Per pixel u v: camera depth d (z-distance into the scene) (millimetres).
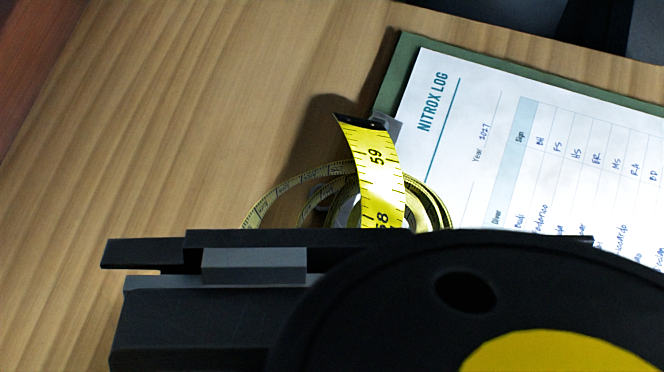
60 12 467
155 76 479
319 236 198
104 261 199
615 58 494
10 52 427
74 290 420
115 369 179
